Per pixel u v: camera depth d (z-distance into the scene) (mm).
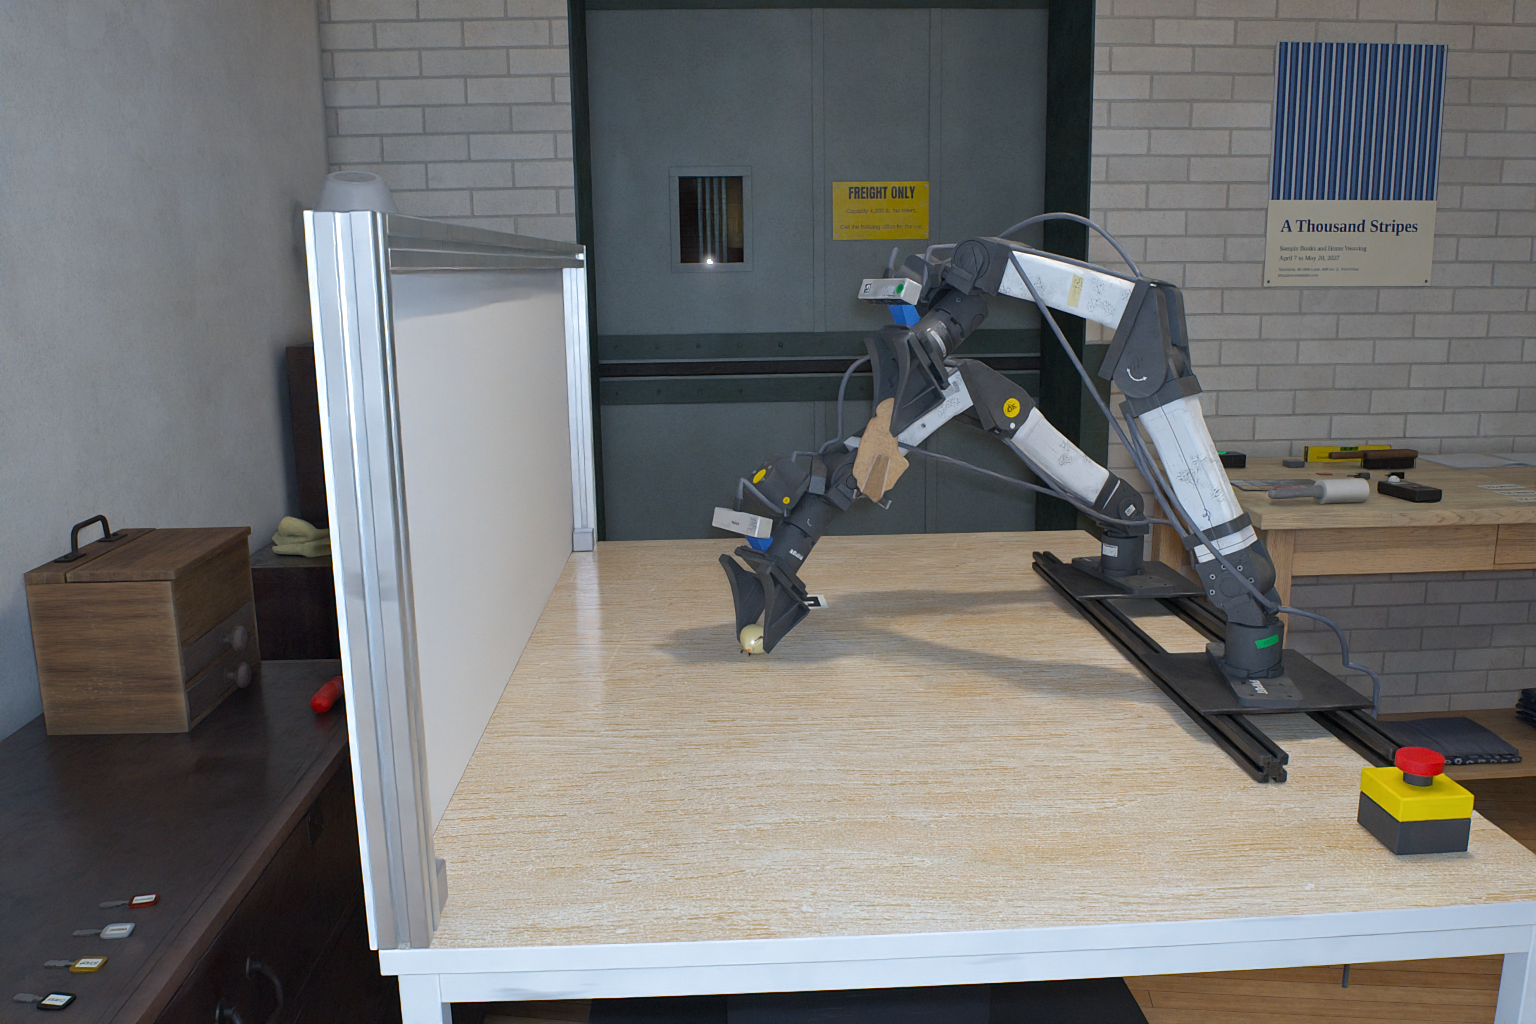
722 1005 1968
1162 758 1258
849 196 3428
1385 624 3334
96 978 966
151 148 1985
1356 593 3311
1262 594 1353
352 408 842
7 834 1220
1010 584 1954
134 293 1920
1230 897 978
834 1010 1809
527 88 2939
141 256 1946
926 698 1447
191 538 1634
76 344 1736
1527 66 3042
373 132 2942
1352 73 3024
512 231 3006
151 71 1985
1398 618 3333
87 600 1458
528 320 1758
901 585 1958
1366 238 3112
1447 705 3394
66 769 1385
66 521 1699
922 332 1458
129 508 1891
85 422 1758
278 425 2571
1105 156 3040
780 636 1603
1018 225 1496
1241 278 3119
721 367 3506
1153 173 3054
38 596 1454
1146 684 1481
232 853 1181
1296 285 3128
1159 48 2992
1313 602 3310
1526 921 960
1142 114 3023
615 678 1533
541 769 1256
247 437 2394
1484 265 3143
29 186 1613
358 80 2915
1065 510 3323
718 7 3305
